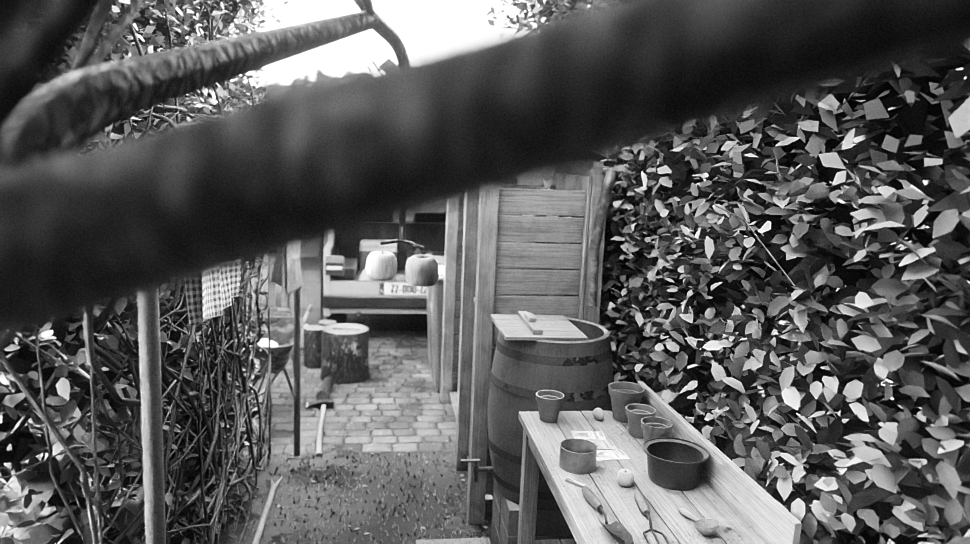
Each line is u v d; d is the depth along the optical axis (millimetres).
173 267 259
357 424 4700
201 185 240
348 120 231
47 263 261
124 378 1765
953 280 1429
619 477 2161
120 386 1761
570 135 223
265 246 258
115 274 262
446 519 3531
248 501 3600
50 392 1726
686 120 223
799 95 224
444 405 5125
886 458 1718
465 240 3872
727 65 209
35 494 1737
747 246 2114
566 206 3336
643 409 2611
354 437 4486
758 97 216
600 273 3377
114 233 252
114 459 2015
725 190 2363
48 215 254
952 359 1349
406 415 4904
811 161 1874
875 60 206
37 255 259
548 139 224
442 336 5146
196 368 2882
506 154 228
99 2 257
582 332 3212
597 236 3160
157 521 1521
